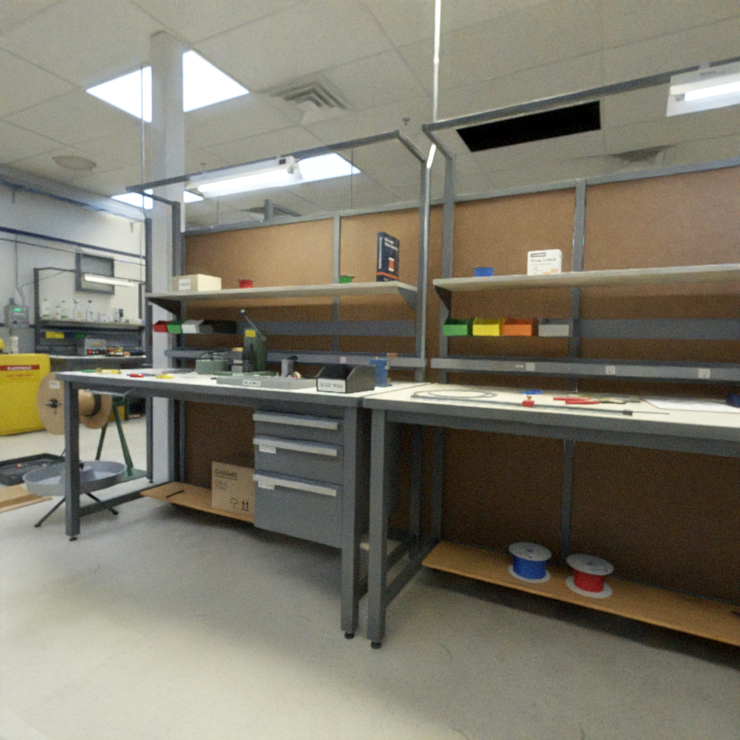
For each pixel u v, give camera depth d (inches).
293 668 61.03
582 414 50.58
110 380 87.51
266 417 71.06
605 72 131.09
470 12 108.67
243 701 55.32
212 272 117.23
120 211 249.80
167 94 118.42
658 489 74.72
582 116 155.14
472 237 86.77
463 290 84.75
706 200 70.40
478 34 116.17
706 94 57.01
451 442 90.22
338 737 50.55
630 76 132.83
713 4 105.22
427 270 87.97
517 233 83.05
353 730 51.50
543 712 54.65
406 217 92.65
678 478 73.42
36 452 173.74
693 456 72.41
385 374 79.04
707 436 45.47
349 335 94.03
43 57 130.01
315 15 110.68
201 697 55.83
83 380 91.34
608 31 114.37
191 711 53.72
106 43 123.09
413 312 92.77
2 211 211.56
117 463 121.70
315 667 61.29
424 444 89.57
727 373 65.45
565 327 68.63
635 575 76.71
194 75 136.03
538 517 83.34
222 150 189.13
